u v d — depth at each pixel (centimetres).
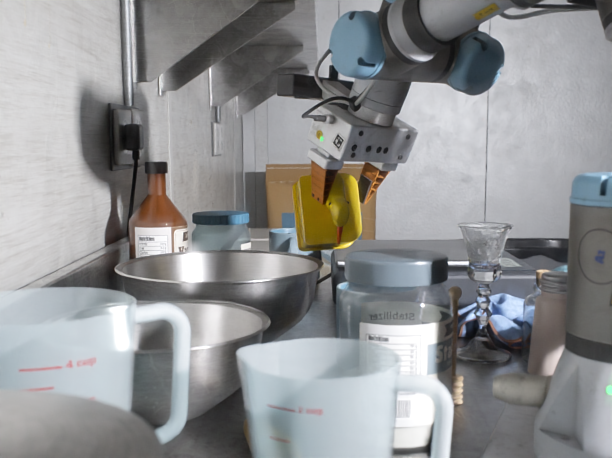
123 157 120.5
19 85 82.4
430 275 61.9
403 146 95.9
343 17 75.2
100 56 112.7
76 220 101.5
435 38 71.2
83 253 104.5
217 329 80.2
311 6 156.6
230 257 106.3
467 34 80.7
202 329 80.9
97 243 111.1
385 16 73.4
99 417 31.6
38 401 33.1
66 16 97.7
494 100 310.7
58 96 94.7
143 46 130.1
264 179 316.6
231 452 62.8
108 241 116.8
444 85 310.3
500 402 74.5
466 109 311.4
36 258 87.3
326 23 307.9
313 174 94.6
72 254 99.9
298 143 314.4
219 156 244.5
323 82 97.7
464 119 311.9
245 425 64.8
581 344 55.4
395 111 91.7
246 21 151.6
